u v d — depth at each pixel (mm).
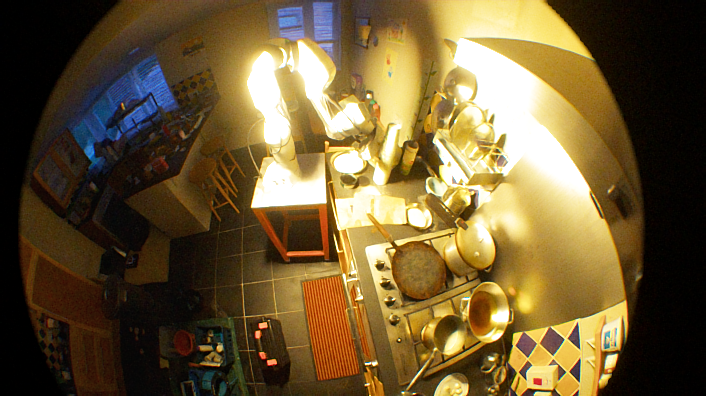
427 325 576
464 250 575
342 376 1247
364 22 1056
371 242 806
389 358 583
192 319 1422
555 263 322
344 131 655
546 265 363
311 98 557
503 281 585
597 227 146
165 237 1838
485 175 518
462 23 338
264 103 580
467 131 554
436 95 755
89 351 533
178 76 1324
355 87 1685
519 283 493
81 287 733
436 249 778
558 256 310
